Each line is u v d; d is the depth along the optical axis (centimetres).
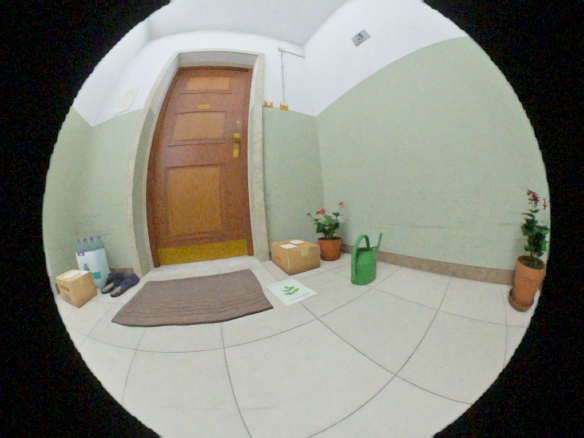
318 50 95.4
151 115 62.2
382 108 66.3
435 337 20.2
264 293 60.5
